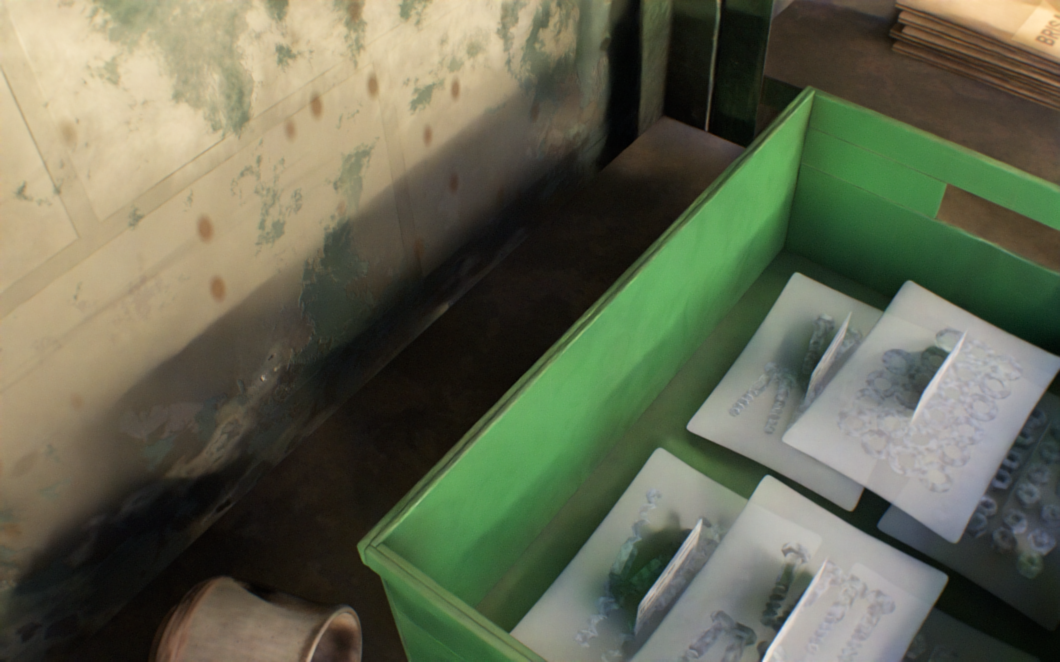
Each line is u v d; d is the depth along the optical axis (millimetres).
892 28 904
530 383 453
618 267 717
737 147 809
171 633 442
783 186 636
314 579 554
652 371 584
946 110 841
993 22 864
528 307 693
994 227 1032
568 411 503
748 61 878
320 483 598
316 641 439
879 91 861
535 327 680
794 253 697
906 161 590
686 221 525
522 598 525
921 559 532
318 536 573
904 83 869
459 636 402
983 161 555
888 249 641
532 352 665
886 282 659
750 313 660
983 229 1030
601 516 558
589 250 730
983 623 505
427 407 636
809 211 664
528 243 737
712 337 647
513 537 520
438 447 614
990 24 862
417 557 435
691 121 828
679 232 520
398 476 601
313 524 579
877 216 630
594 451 563
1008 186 554
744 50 873
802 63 893
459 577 484
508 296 700
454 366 658
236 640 439
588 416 530
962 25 863
